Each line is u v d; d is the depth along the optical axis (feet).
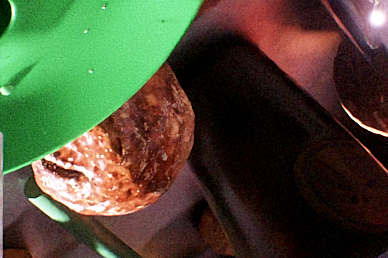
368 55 0.882
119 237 1.489
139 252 1.572
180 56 1.190
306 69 1.393
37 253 1.386
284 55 1.327
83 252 1.463
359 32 0.867
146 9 0.762
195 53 1.203
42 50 0.735
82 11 0.726
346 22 0.891
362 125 1.309
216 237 1.544
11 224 1.283
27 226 1.310
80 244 1.437
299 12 1.261
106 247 1.324
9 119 0.781
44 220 1.323
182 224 1.577
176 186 1.458
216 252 1.603
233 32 1.213
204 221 1.555
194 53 1.202
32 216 1.297
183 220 1.567
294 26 1.281
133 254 1.401
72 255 1.451
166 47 0.806
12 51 0.695
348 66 1.265
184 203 1.519
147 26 0.778
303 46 1.336
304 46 1.338
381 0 0.811
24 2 0.640
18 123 0.789
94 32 0.755
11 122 0.784
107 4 0.736
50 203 1.200
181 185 1.465
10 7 0.643
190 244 1.659
